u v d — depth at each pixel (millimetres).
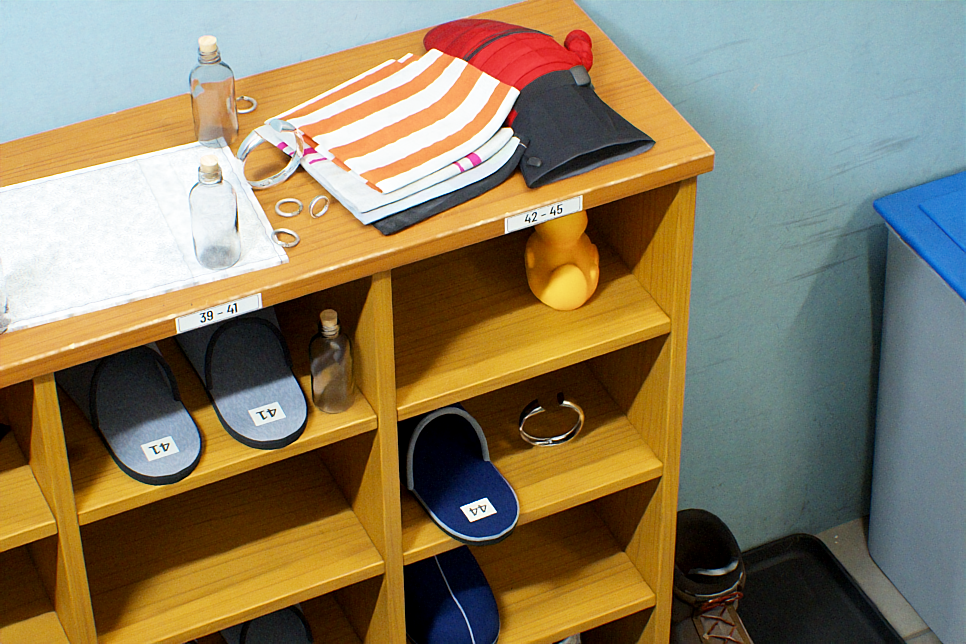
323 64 2242
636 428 2411
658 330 2253
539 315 2259
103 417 2141
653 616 2518
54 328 1958
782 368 2826
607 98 2196
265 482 2358
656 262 2247
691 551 2859
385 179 2068
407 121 2142
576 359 2227
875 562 3008
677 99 2495
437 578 2441
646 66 2448
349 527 2310
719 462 2878
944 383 2687
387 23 2271
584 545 2547
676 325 2256
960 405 2669
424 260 2323
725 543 2807
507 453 2386
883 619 2897
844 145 2647
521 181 2101
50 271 2007
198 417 2156
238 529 2309
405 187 2071
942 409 2711
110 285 1992
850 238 2742
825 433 2935
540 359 2211
